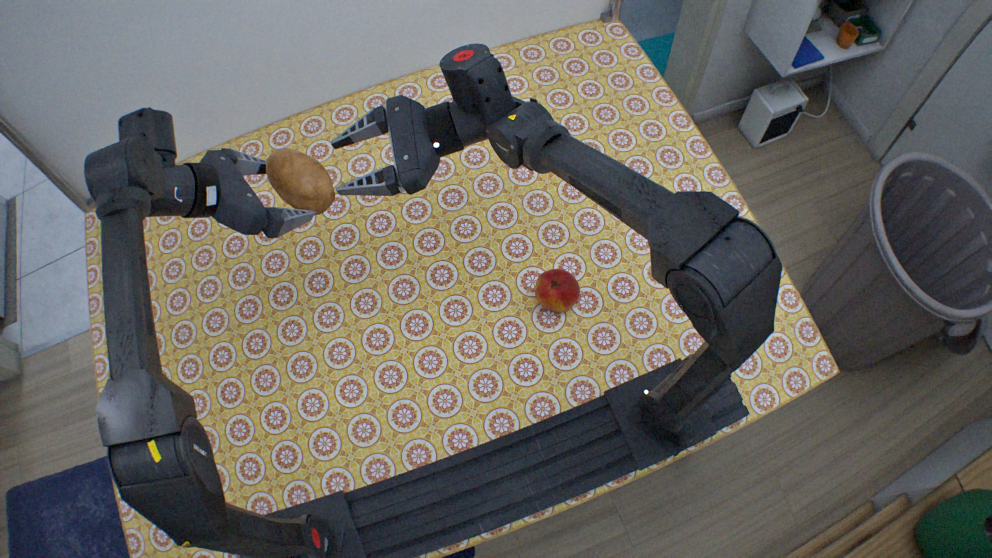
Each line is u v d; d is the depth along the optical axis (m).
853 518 1.502
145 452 0.426
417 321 0.974
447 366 0.941
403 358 0.949
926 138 1.776
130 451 0.426
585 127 1.120
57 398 1.794
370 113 0.746
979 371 1.708
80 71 0.836
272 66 1.033
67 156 0.970
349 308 0.987
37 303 1.955
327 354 0.955
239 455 0.888
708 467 1.660
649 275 0.992
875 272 1.325
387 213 1.058
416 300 0.989
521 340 0.955
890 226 1.617
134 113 0.550
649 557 1.562
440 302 0.986
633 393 0.866
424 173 0.698
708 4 1.619
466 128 0.696
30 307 1.949
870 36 1.684
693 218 0.503
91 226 1.079
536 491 0.819
